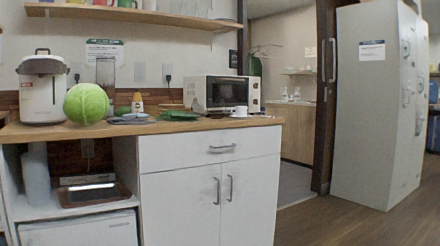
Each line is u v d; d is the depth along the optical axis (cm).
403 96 192.2
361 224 184.1
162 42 156.8
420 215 183.9
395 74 189.4
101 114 95.6
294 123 356.8
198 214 119.0
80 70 133.5
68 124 104.4
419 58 214.8
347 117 232.0
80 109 89.6
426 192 230.4
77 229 93.1
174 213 112.5
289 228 188.2
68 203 97.9
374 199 208.4
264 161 136.8
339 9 228.9
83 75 135.3
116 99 145.4
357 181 223.8
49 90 97.7
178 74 164.3
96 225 97.0
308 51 382.7
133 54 148.5
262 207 139.7
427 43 231.0
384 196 200.2
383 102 200.6
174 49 161.2
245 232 135.3
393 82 191.6
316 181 258.1
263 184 138.2
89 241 95.7
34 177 110.7
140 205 105.3
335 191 244.5
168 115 126.1
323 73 241.0
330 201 233.5
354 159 226.7
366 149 216.0
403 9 187.9
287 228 188.4
